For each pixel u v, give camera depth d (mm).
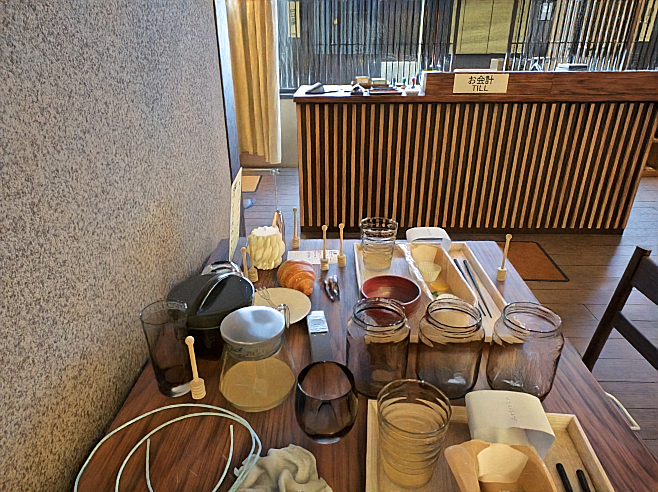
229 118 1394
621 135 2658
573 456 582
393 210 2914
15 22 487
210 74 1208
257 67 3859
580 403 673
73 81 593
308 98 2618
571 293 2286
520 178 2790
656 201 3509
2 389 473
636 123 2622
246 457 592
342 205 2913
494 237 2919
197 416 657
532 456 522
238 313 680
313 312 880
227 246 1104
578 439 596
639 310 2141
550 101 2575
